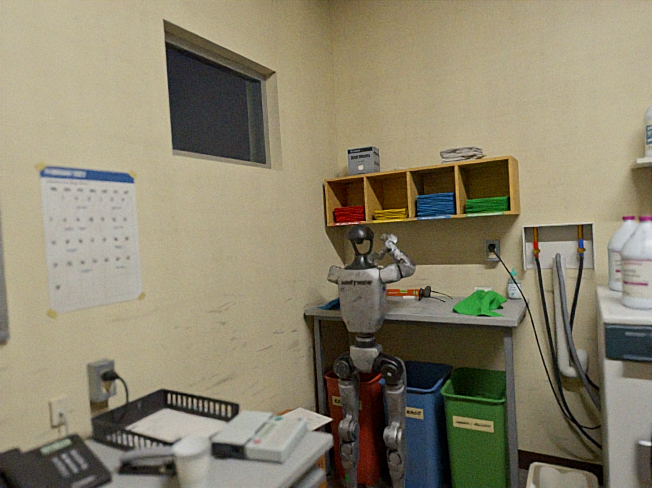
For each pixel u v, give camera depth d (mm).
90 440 1251
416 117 2469
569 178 2106
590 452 2124
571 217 2111
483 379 2254
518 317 1818
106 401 1355
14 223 1154
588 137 2057
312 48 2515
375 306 1917
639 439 1323
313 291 2424
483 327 1884
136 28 1501
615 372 1354
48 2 1251
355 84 2648
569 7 2067
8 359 1130
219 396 1773
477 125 2306
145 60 1528
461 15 2316
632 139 1973
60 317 1246
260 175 2058
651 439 1299
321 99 2583
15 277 1151
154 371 1510
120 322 1407
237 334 1879
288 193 2251
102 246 1362
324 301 2523
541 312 2200
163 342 1547
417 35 2441
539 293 2200
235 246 1890
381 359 1961
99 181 1362
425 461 2060
